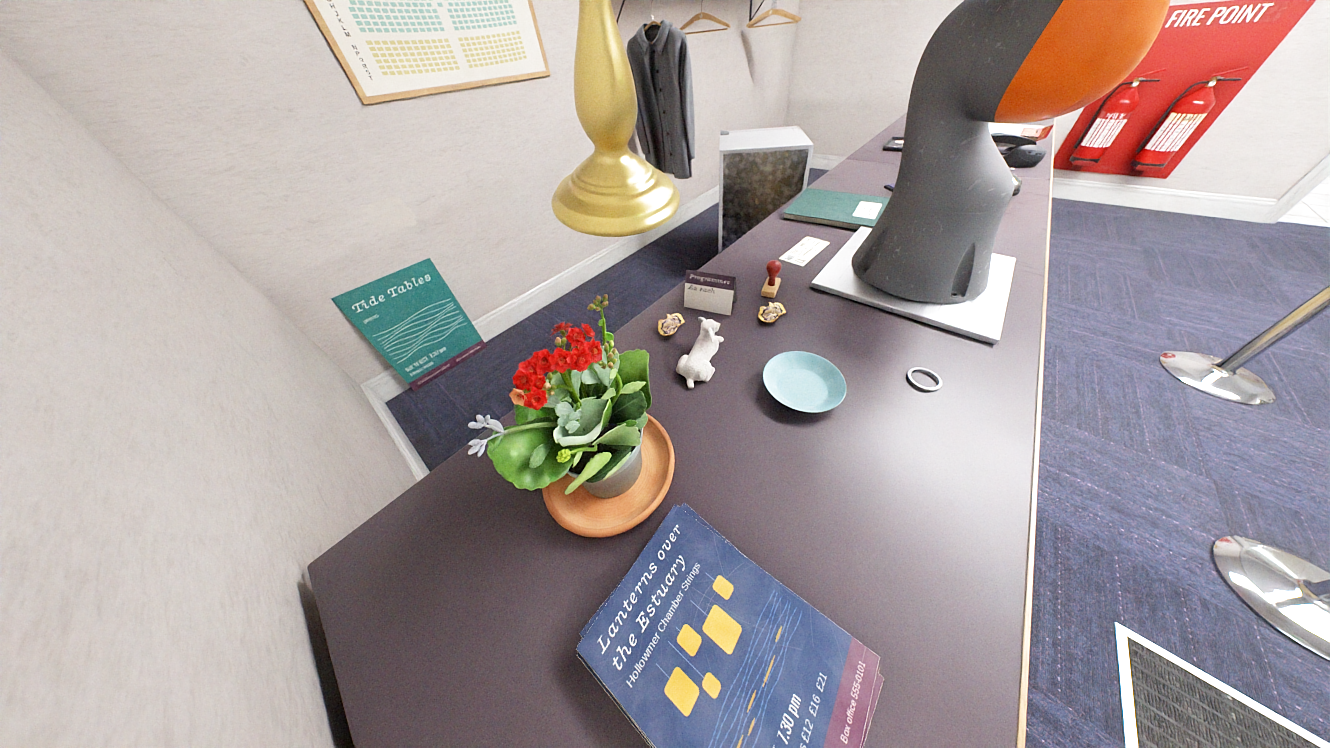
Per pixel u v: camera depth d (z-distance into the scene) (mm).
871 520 376
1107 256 2217
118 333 447
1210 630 906
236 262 1235
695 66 2593
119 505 290
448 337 1865
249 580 346
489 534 398
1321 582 896
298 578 404
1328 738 764
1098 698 835
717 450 455
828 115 3680
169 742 213
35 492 247
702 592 317
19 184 498
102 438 321
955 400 482
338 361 1573
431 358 1830
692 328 648
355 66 1272
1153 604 953
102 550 256
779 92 3657
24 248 413
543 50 1737
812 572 345
